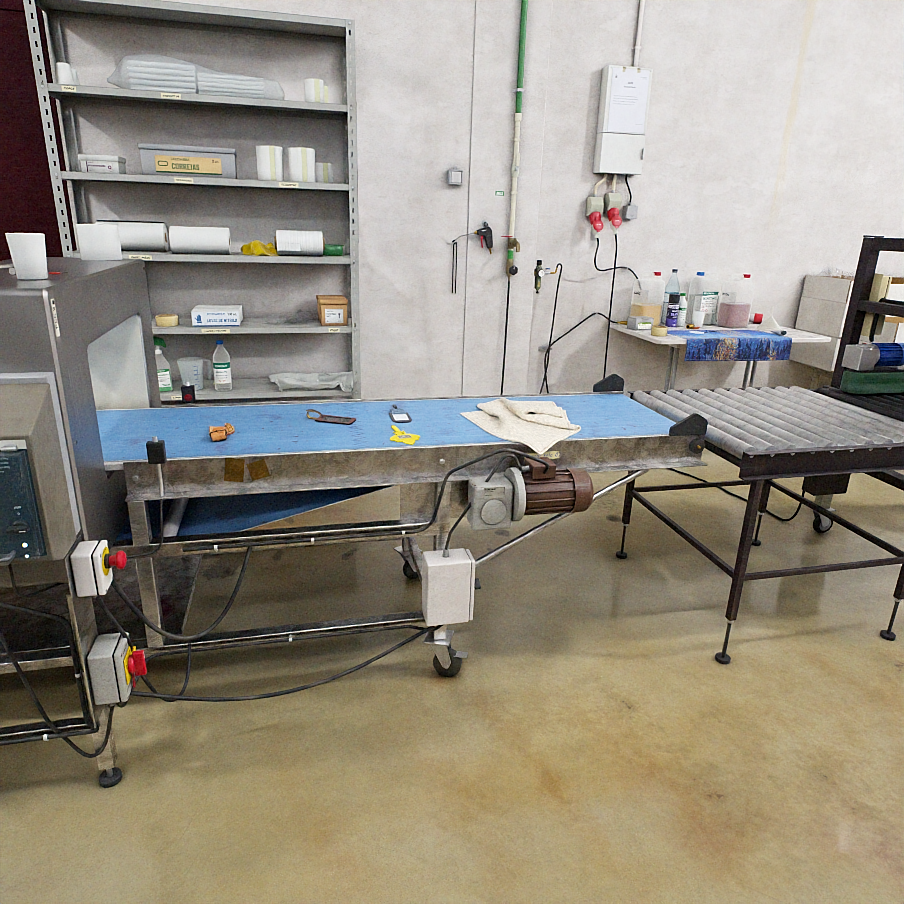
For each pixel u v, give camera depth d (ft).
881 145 13.970
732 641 7.478
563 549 9.462
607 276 13.477
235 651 7.028
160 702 6.264
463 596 6.170
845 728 6.221
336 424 6.645
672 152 12.958
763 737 6.078
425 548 9.360
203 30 10.046
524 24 11.006
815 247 14.390
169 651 5.907
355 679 6.663
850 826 5.195
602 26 11.904
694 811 5.283
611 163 12.454
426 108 11.209
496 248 12.237
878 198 14.364
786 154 13.532
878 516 10.918
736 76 12.769
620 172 12.550
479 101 11.346
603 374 14.179
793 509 11.082
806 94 13.218
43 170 10.279
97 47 9.876
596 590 8.430
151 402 7.140
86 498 4.824
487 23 10.984
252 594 8.090
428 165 11.513
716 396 8.322
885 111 13.739
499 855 4.863
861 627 7.825
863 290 8.907
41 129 10.103
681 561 9.233
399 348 12.446
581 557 9.252
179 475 5.573
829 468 6.681
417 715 6.207
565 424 6.673
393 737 5.935
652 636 7.521
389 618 6.444
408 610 7.866
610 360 14.110
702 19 12.274
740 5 12.354
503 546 6.479
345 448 5.966
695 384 14.802
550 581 8.606
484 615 7.816
